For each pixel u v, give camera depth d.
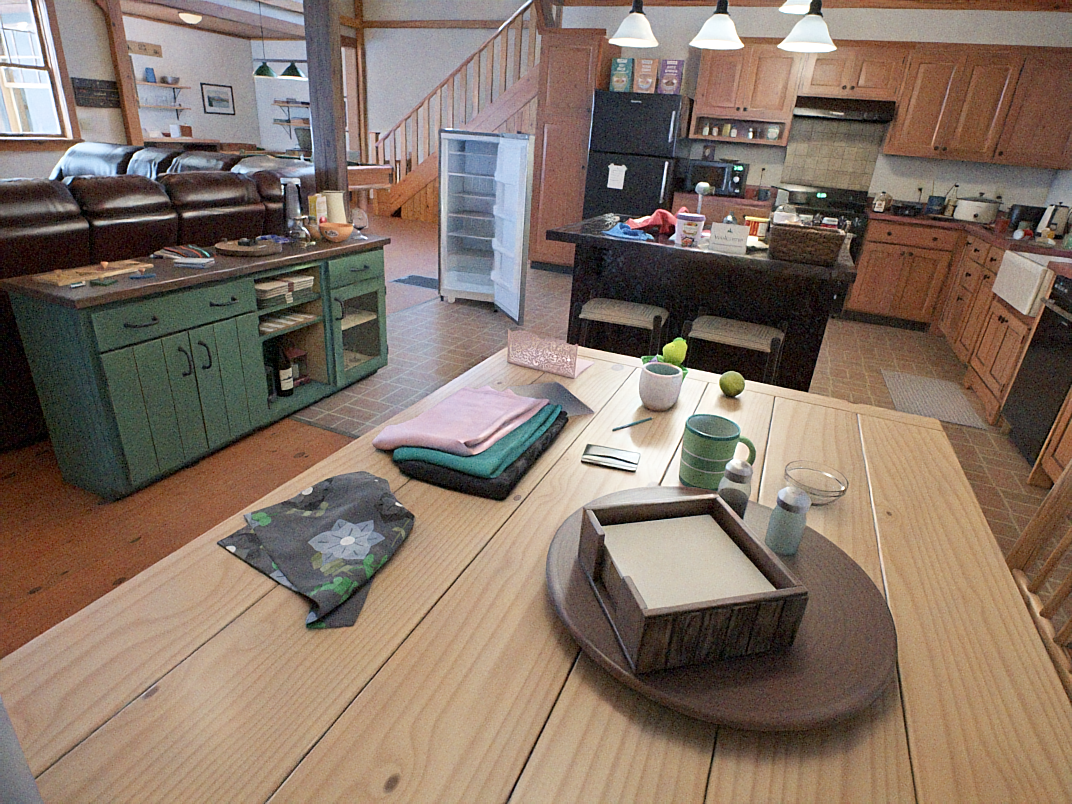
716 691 0.581
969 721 0.611
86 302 1.758
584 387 1.375
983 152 4.609
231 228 2.799
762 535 0.826
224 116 10.057
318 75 3.199
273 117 10.549
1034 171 4.780
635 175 5.308
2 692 0.562
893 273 4.911
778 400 1.386
